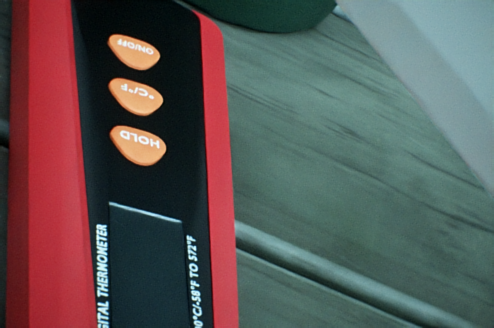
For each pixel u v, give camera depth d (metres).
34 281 0.186
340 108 0.291
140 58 0.236
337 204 0.265
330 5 0.299
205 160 0.225
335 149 0.278
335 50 0.309
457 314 0.258
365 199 0.271
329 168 0.272
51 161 0.205
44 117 0.213
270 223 0.249
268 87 0.283
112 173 0.211
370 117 0.295
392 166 0.285
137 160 0.215
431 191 0.286
